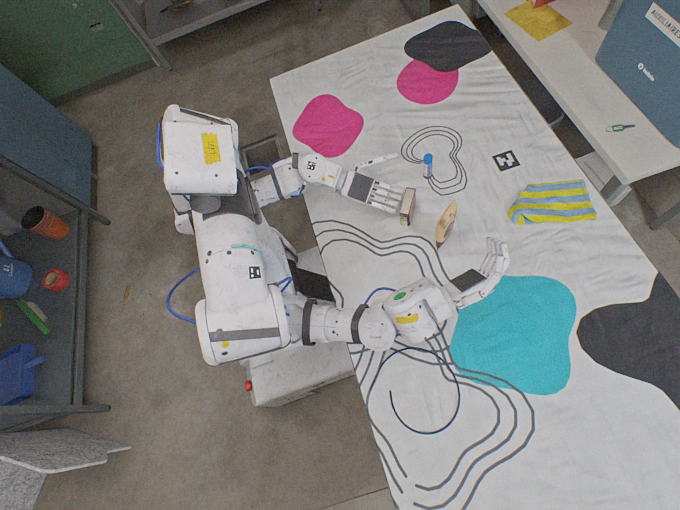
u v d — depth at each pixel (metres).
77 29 2.391
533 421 0.797
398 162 1.135
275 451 1.541
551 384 0.818
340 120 1.251
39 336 1.760
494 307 0.907
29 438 1.490
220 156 0.530
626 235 0.912
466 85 1.201
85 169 2.280
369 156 1.166
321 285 1.178
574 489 0.738
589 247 0.919
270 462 1.528
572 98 1.030
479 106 1.157
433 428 0.830
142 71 2.785
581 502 0.728
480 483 0.773
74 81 2.670
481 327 0.895
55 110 2.207
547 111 1.766
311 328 0.812
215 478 1.547
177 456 1.613
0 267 1.776
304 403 1.594
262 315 0.564
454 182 1.068
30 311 1.744
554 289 0.896
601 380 0.802
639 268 0.876
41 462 1.255
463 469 0.788
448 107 1.180
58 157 2.093
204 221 0.595
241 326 0.553
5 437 1.445
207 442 1.611
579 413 0.786
